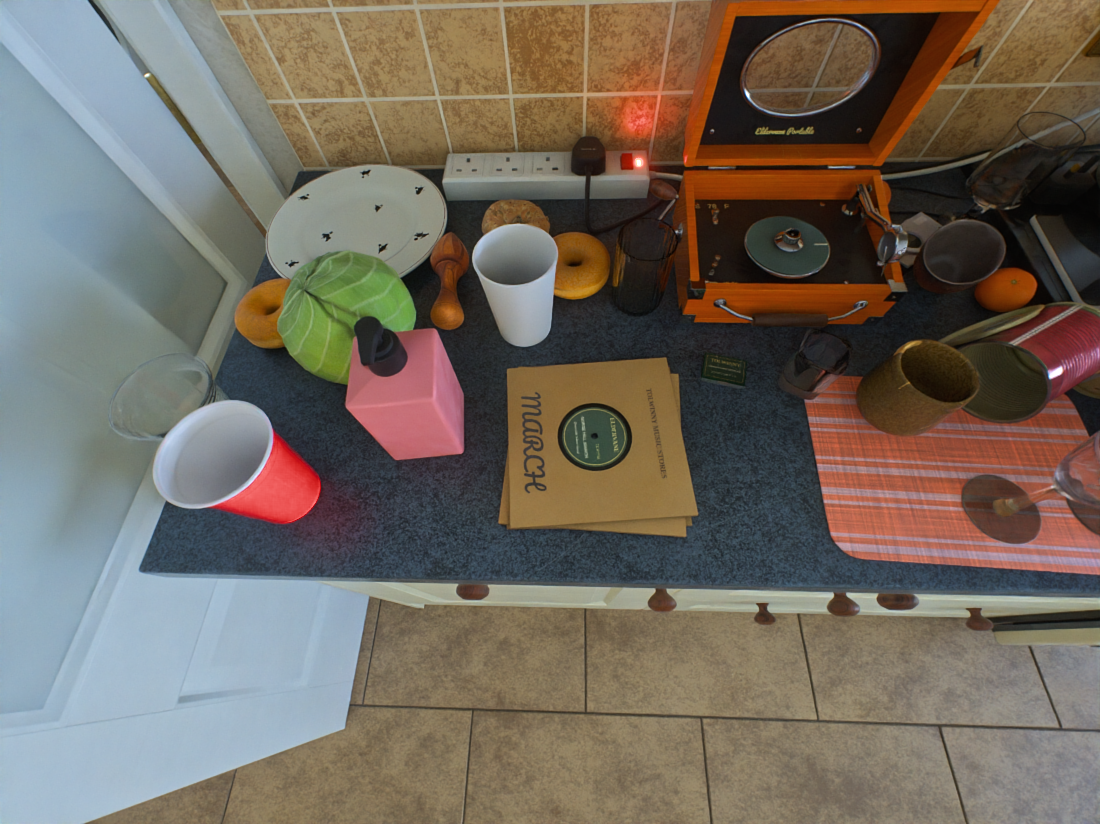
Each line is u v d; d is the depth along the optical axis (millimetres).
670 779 1103
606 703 1176
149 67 605
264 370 564
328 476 500
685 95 620
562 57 583
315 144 695
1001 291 538
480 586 538
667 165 710
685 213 549
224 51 593
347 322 460
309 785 1122
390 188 679
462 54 583
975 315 564
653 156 697
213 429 424
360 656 1242
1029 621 999
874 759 1106
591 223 655
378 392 395
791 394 525
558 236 592
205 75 601
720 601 894
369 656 1242
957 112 630
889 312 570
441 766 1129
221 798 1116
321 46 578
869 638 1220
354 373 406
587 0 532
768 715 1152
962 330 547
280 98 635
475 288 610
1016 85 600
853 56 574
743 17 459
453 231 658
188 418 403
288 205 662
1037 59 572
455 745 1147
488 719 1169
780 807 1073
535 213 633
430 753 1142
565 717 1165
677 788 1095
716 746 1128
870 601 824
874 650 1207
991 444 488
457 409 488
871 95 513
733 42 477
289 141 692
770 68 588
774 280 524
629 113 642
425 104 638
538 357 559
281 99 637
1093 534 444
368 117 656
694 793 1090
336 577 457
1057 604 791
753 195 578
